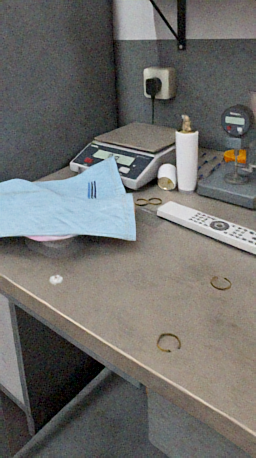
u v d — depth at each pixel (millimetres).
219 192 823
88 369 1527
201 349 477
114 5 1244
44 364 1231
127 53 1252
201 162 1041
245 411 397
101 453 1028
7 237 750
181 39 1111
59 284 611
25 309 665
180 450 483
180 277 608
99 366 1537
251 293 564
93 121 1252
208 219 728
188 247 682
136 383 515
